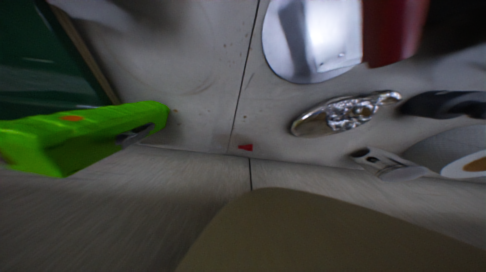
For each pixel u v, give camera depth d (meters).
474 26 0.108
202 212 0.137
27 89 0.134
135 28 0.116
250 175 0.213
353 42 0.116
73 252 0.094
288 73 0.137
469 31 0.110
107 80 0.151
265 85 0.149
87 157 0.095
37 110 0.128
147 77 0.147
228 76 0.143
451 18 0.105
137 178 0.167
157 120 0.162
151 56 0.132
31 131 0.064
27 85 0.131
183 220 0.126
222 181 0.185
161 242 0.107
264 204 0.051
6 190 0.129
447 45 0.118
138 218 0.122
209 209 0.141
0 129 0.059
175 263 0.096
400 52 0.071
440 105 0.130
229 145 0.228
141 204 0.135
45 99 0.142
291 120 0.184
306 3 0.099
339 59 0.125
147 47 0.126
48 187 0.138
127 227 0.114
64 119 0.079
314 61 0.128
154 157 0.214
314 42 0.116
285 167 0.244
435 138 0.192
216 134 0.209
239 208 0.055
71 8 0.108
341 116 0.143
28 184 0.138
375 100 0.132
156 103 0.160
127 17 0.111
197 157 0.233
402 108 0.162
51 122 0.073
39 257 0.089
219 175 0.196
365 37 0.076
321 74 0.136
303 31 0.112
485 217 0.193
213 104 0.170
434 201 0.212
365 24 0.072
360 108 0.132
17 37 0.102
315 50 0.120
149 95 0.163
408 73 0.135
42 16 0.093
